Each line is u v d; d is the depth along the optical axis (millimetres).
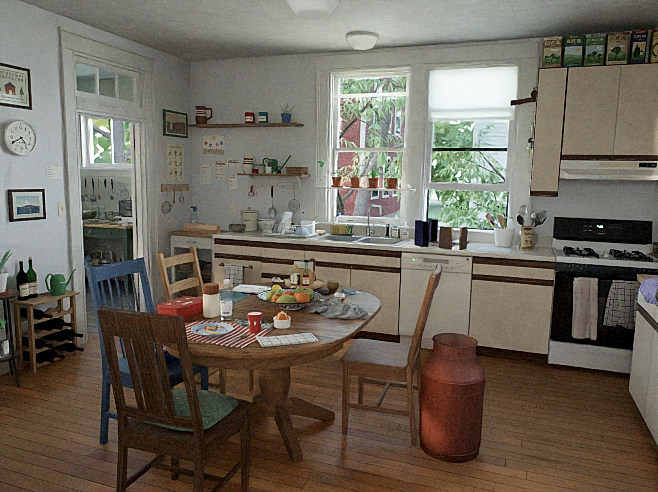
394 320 4549
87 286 6745
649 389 2959
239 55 5365
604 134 4090
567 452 2867
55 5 3852
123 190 6980
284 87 5346
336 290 3437
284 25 4253
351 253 4613
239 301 3093
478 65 4650
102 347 2769
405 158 5041
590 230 4403
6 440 2878
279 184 5479
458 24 4132
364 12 3875
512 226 4509
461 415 2696
